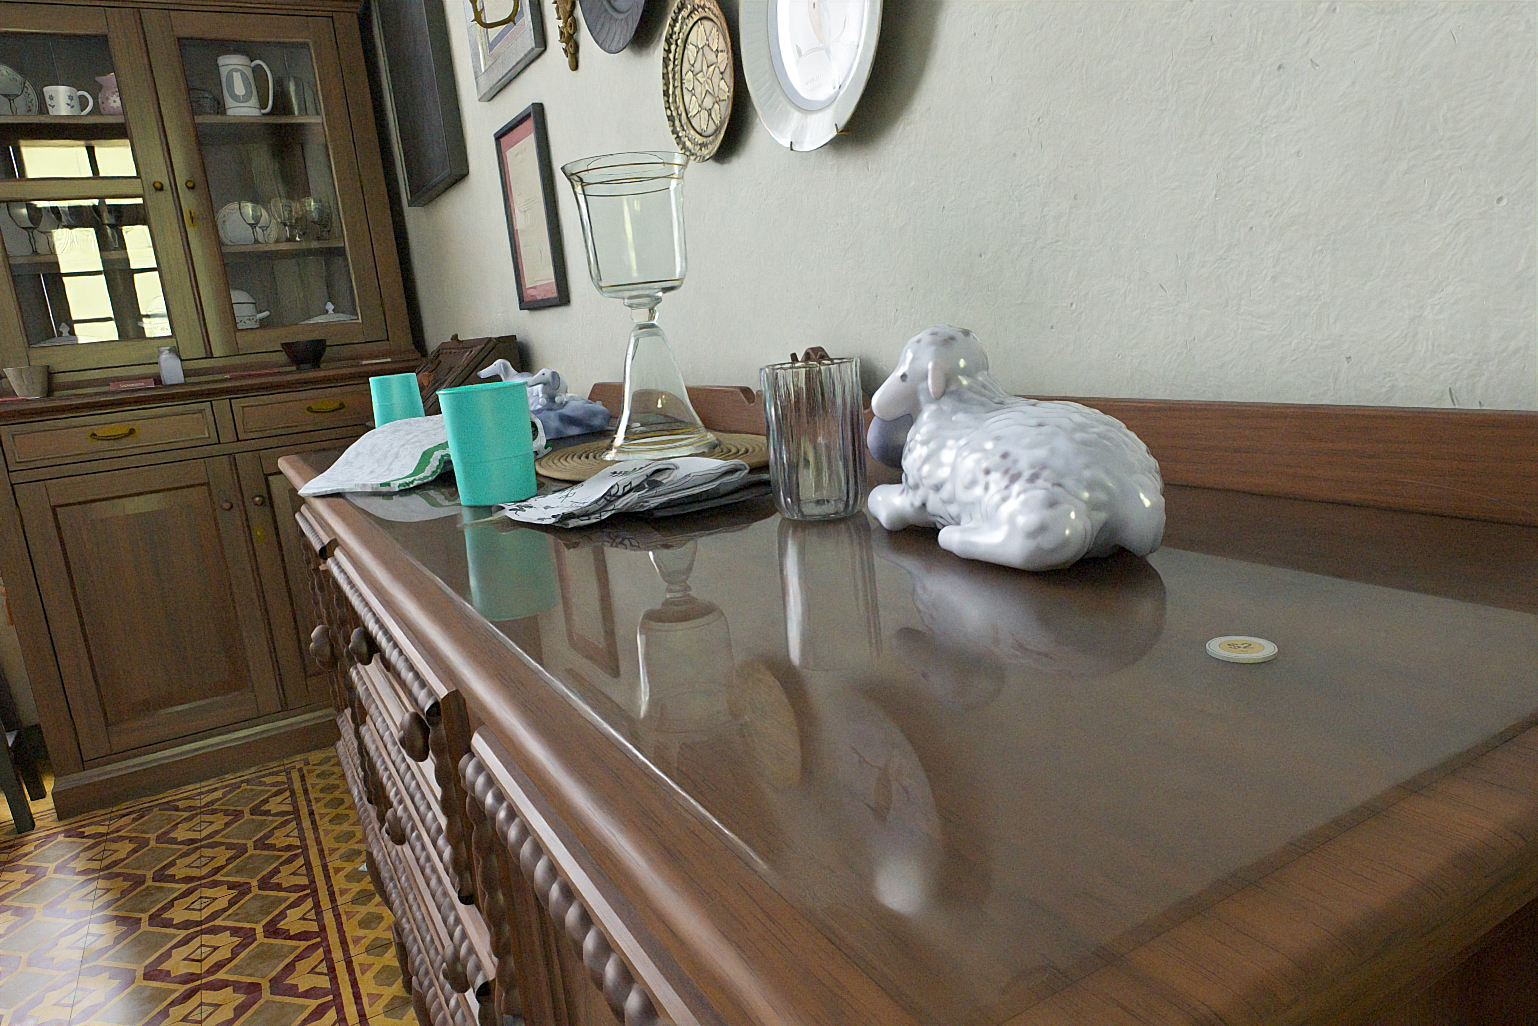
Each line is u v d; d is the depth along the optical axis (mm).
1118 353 740
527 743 363
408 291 3027
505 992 556
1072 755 304
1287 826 254
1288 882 232
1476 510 507
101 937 1917
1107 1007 198
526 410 842
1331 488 571
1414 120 539
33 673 2394
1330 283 594
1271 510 575
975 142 828
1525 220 503
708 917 242
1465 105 517
